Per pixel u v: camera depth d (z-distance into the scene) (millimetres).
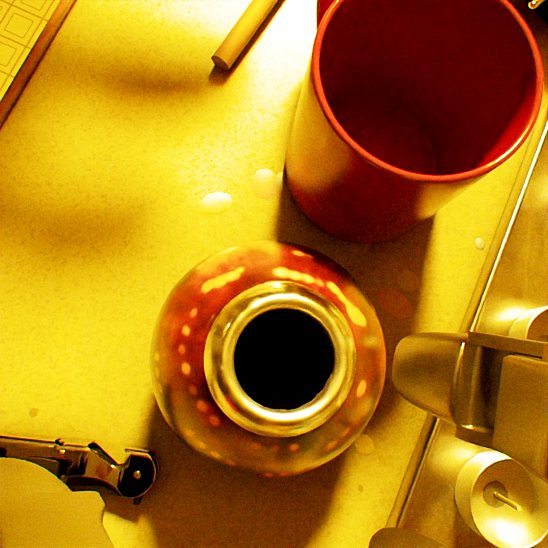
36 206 261
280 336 255
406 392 148
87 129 270
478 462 246
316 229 271
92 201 264
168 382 189
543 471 93
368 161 176
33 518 63
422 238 275
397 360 155
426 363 141
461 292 272
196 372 177
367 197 203
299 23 289
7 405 245
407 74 253
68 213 262
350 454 255
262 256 196
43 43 276
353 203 215
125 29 280
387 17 215
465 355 131
